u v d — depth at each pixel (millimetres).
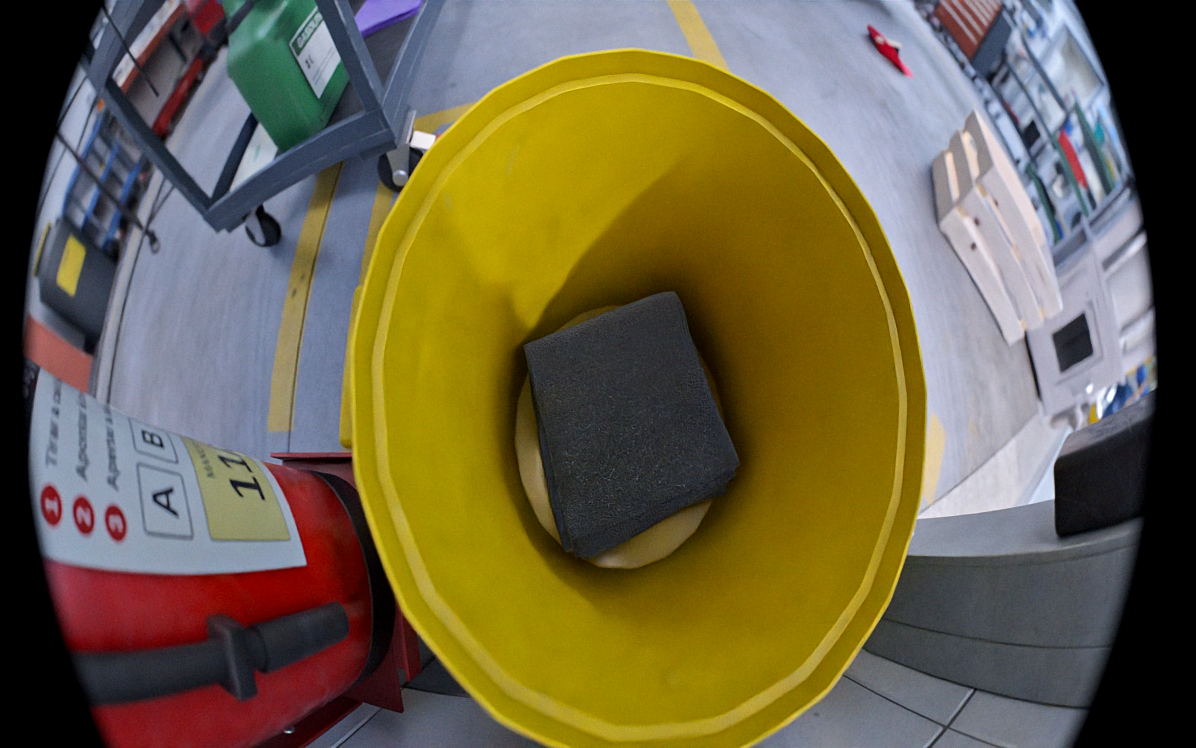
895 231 567
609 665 178
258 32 198
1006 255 405
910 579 147
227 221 375
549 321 451
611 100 228
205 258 553
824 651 125
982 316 529
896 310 168
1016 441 435
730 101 212
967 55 1113
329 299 505
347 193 566
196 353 479
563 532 345
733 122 222
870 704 124
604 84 215
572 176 283
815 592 163
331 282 513
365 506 125
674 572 347
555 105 217
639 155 276
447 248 217
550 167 261
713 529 373
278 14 213
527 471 439
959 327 514
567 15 717
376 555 208
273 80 263
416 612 119
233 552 85
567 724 119
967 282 553
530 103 207
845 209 192
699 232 332
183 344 485
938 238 580
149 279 564
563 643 183
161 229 635
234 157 389
